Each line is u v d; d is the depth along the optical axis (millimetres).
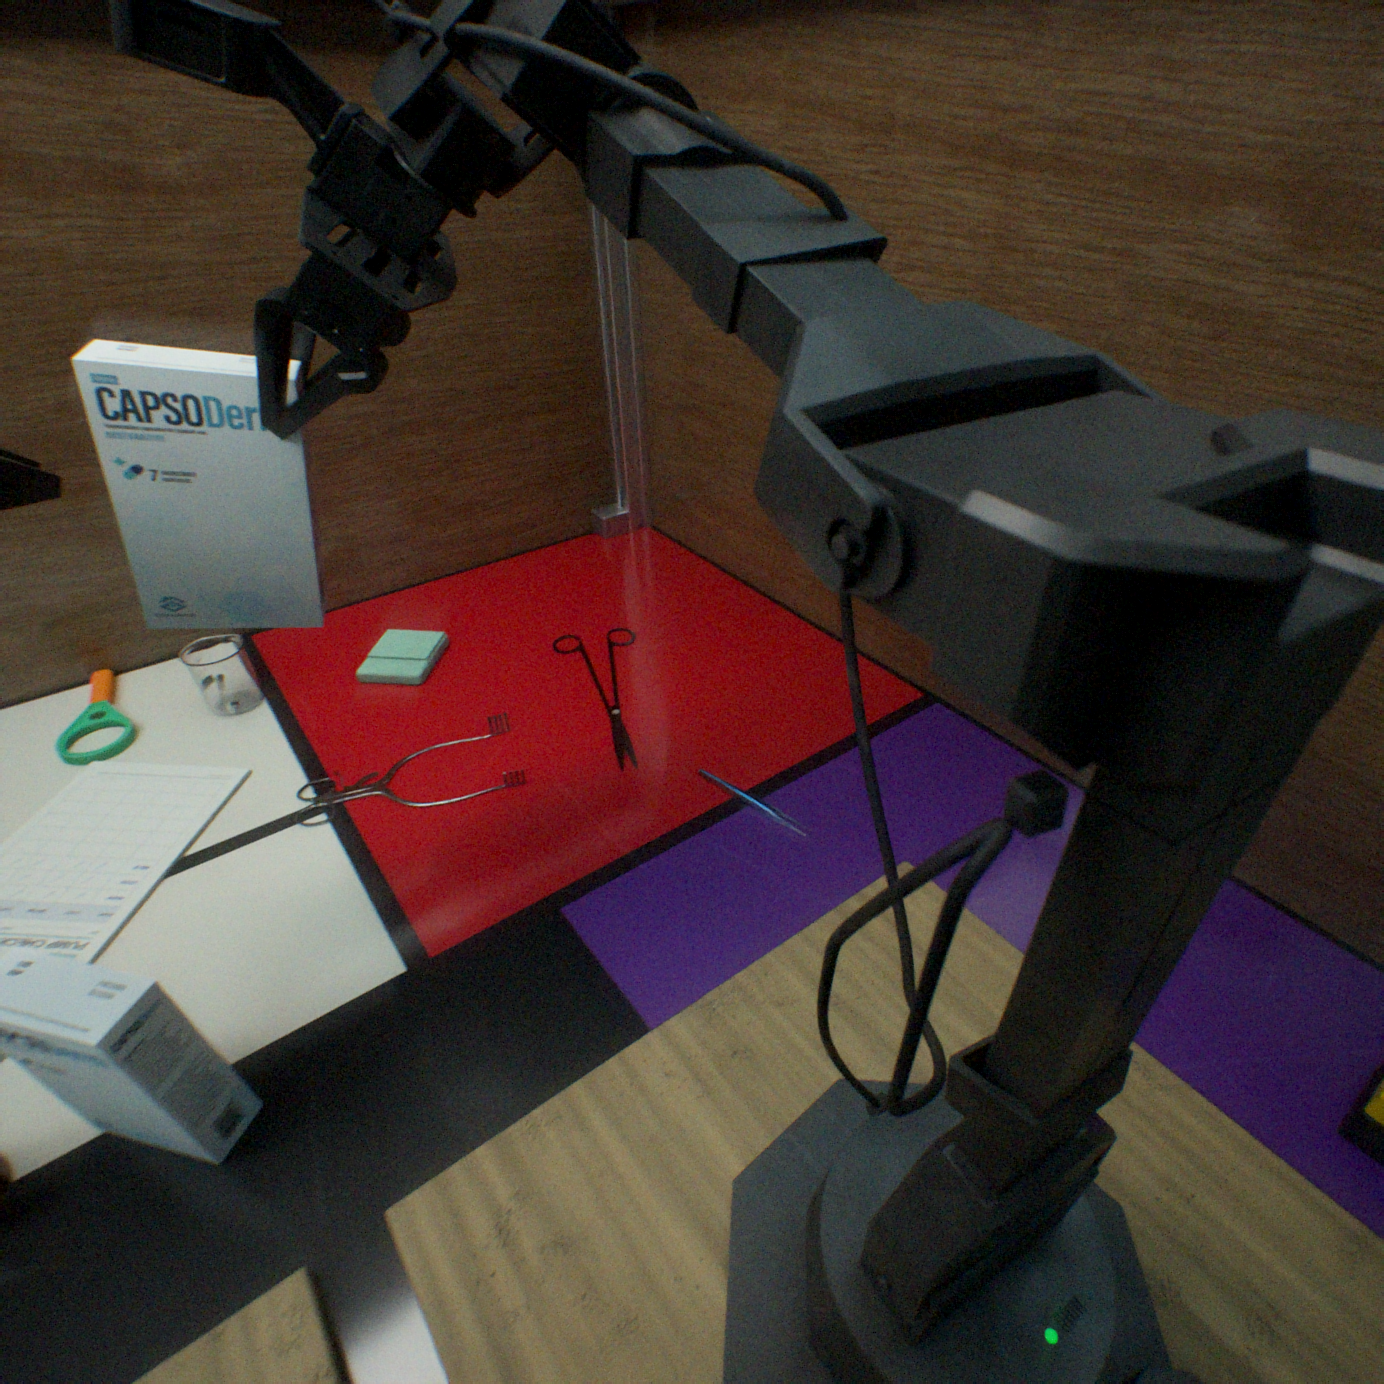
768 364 216
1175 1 442
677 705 804
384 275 319
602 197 260
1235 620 124
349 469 888
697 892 613
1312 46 405
